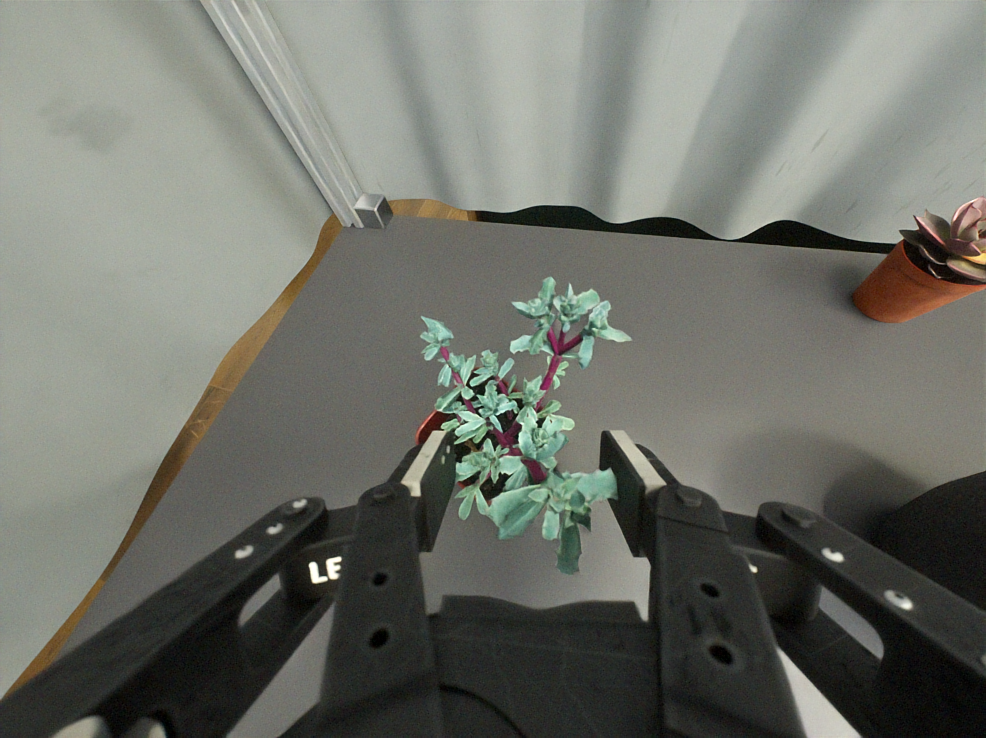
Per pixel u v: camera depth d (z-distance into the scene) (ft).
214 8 0.749
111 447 0.801
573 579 0.661
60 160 0.646
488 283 1.054
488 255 1.112
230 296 1.008
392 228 1.242
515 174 1.079
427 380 0.918
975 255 0.635
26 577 0.672
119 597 0.757
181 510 0.835
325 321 1.069
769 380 0.795
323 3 0.828
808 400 0.762
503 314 0.989
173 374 0.916
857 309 0.850
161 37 0.748
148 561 0.787
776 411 0.760
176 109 0.782
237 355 4.270
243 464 0.872
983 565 0.415
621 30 0.732
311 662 0.654
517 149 1.012
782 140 0.764
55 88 0.617
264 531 0.216
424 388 0.907
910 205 0.839
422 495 0.277
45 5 0.587
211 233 0.913
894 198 0.839
